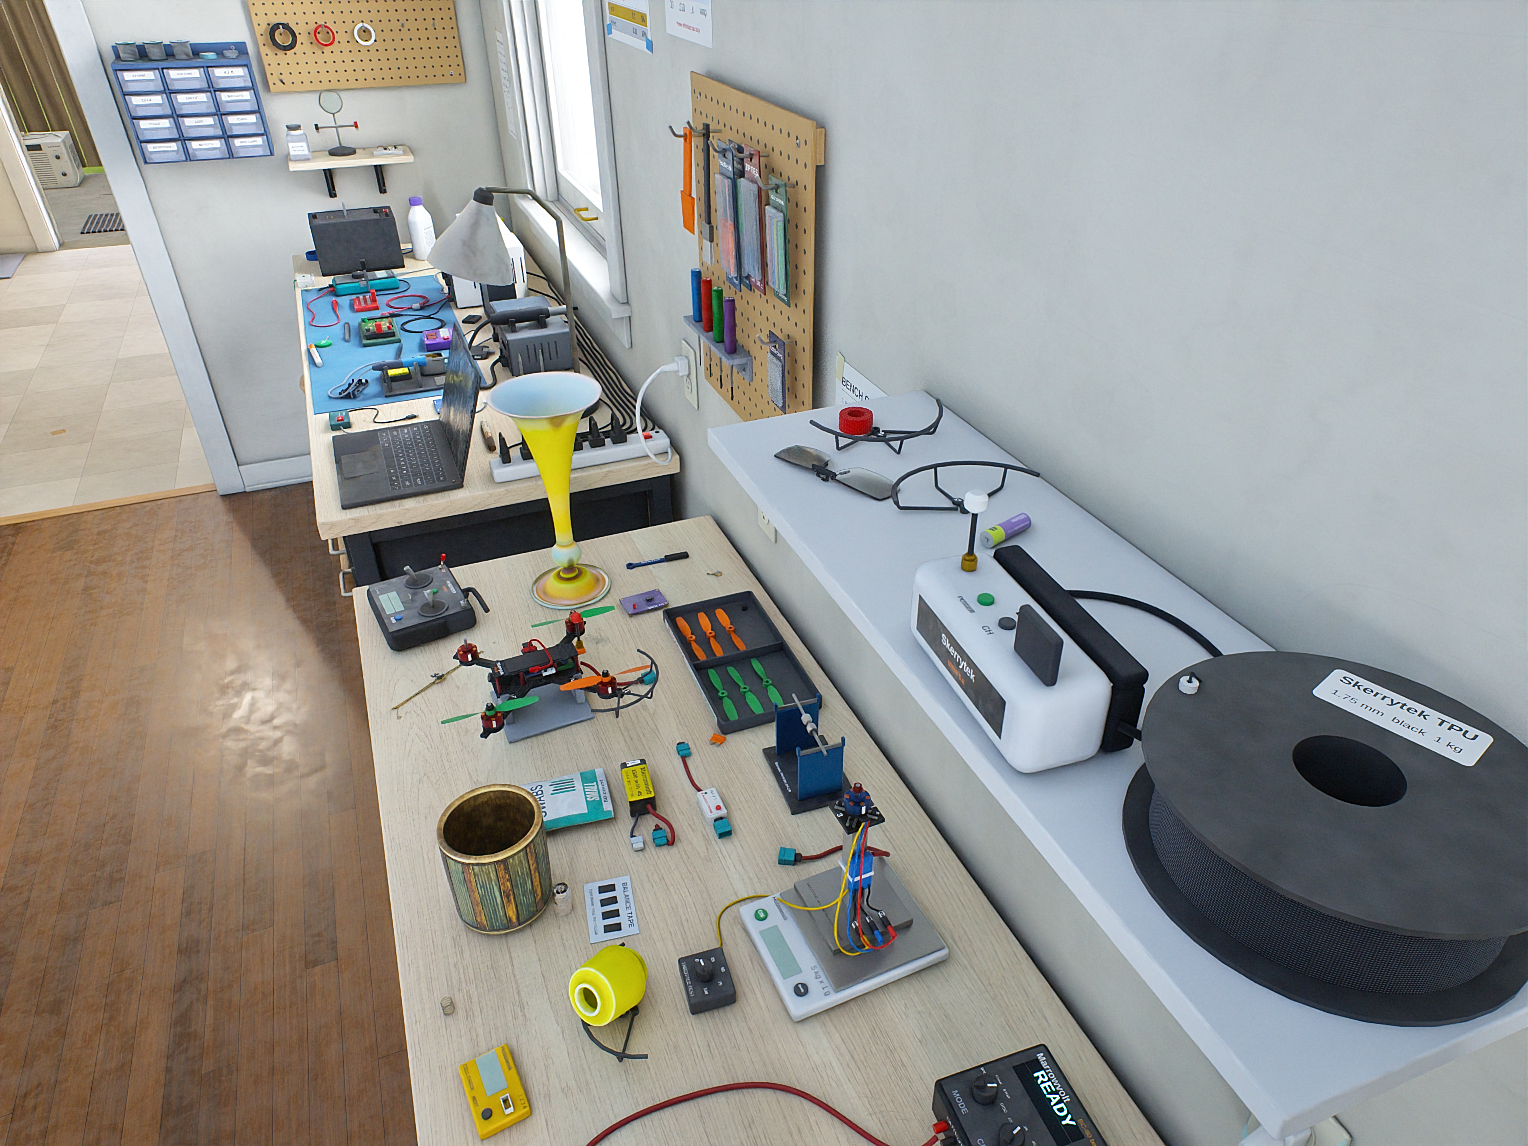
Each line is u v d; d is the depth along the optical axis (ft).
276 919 7.034
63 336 16.319
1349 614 2.223
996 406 3.304
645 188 6.475
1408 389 1.991
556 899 3.920
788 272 4.295
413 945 3.874
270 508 11.737
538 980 3.741
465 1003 3.670
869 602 2.599
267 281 11.129
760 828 4.327
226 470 11.881
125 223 10.368
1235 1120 2.966
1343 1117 2.573
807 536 2.870
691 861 4.184
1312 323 2.155
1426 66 1.842
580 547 6.212
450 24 10.531
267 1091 6.042
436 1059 3.499
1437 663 2.059
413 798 4.499
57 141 23.901
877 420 3.497
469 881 3.712
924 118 3.348
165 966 6.751
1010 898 3.936
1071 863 1.900
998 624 2.144
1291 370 2.227
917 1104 3.349
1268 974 1.691
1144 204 2.524
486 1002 3.672
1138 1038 3.332
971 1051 3.497
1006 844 3.872
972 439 3.366
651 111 6.024
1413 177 1.901
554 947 3.855
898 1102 3.355
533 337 7.941
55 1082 6.128
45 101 24.663
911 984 3.708
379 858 7.456
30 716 8.815
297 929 6.963
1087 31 2.587
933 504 3.012
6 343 16.068
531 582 5.901
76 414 13.892
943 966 3.768
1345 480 2.161
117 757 8.379
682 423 6.840
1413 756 1.816
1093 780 2.072
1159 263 2.517
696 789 4.501
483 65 10.880
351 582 10.454
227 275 10.964
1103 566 2.725
